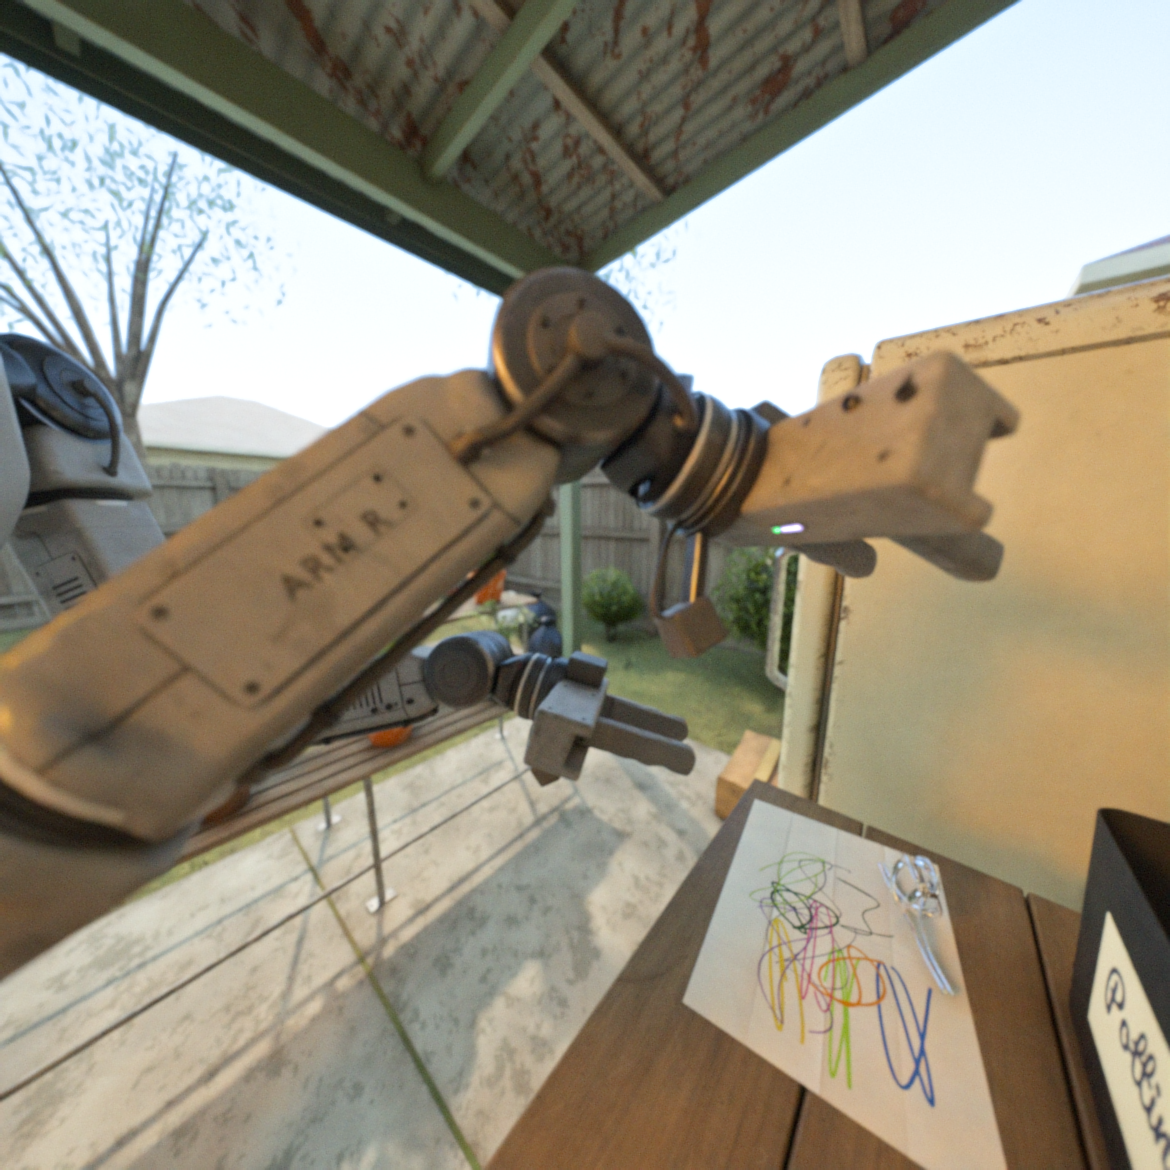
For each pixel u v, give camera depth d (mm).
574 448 156
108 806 108
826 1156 211
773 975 293
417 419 137
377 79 1289
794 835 421
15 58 1111
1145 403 425
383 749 1258
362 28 1160
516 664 368
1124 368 430
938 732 579
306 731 136
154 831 115
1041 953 311
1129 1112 192
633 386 158
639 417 159
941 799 588
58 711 106
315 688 128
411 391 138
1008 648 519
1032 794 524
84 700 109
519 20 1116
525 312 143
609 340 140
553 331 145
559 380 138
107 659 111
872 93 1312
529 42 1112
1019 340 475
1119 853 223
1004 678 526
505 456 147
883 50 1261
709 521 190
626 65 1308
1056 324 456
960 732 563
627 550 4137
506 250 1802
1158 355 416
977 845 568
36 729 102
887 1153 212
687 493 182
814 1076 241
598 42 1234
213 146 1410
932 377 118
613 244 1970
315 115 1243
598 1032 261
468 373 143
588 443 154
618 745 318
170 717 116
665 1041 257
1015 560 504
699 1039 258
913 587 573
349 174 1338
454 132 1353
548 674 366
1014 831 541
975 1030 262
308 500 127
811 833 423
